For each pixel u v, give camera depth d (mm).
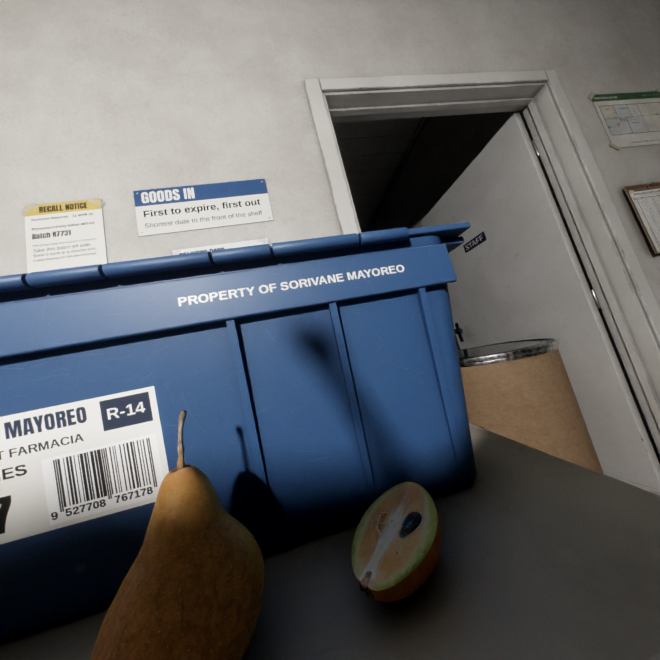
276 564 183
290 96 953
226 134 893
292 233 856
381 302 224
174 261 187
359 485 206
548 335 1297
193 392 193
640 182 1085
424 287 225
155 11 951
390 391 218
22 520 165
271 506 193
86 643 153
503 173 1357
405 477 213
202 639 102
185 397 191
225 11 989
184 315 189
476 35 1128
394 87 1009
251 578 125
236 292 197
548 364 1008
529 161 1213
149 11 947
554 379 1000
